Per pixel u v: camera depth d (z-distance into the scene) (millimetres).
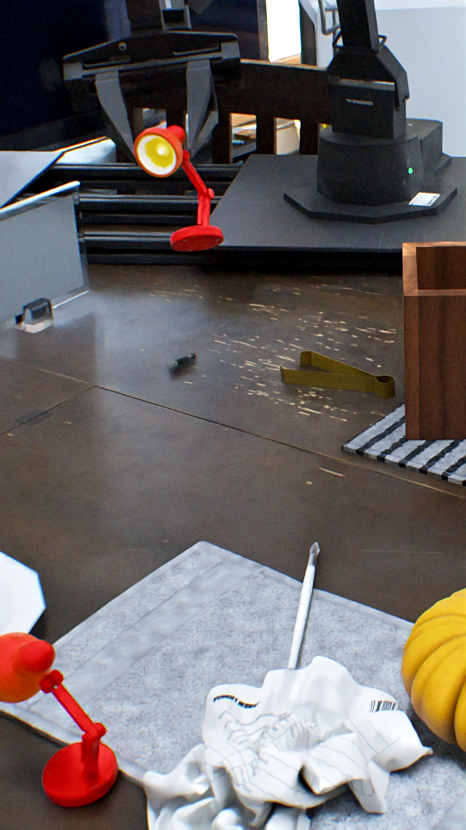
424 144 1702
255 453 1120
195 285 1478
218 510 1036
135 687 832
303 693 787
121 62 1121
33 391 1233
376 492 1059
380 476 1083
